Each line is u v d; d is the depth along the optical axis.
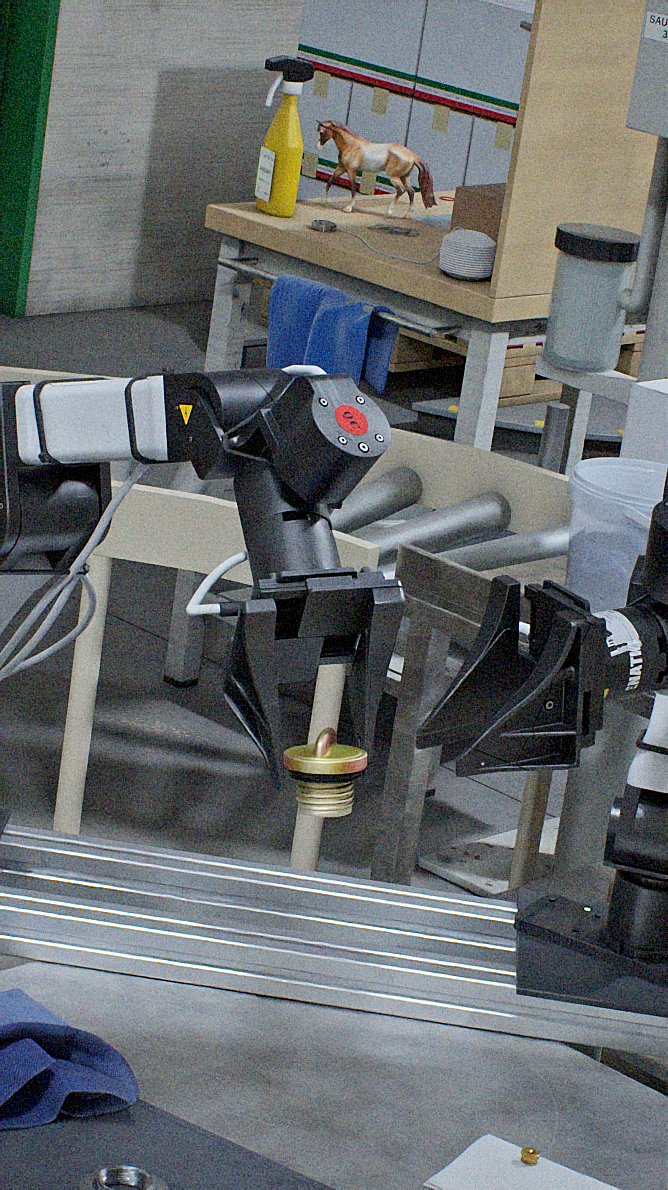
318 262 5.192
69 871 2.540
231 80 8.405
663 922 2.437
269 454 2.024
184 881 2.529
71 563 2.285
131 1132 2.176
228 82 8.399
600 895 4.322
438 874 4.938
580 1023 2.414
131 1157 2.142
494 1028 2.414
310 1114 2.243
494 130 7.457
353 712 2.006
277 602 1.976
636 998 2.399
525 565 4.147
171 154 8.326
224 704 5.548
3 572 2.249
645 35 4.505
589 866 4.418
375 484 4.402
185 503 4.046
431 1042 2.383
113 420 2.135
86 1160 2.129
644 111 4.525
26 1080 2.150
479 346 5.017
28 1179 2.093
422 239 5.324
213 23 8.290
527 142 4.884
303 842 4.082
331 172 7.827
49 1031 2.187
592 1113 2.308
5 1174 2.095
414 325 5.011
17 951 2.419
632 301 4.763
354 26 7.714
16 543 2.225
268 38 8.459
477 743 1.985
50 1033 2.188
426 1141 2.229
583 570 3.892
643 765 2.392
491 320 4.958
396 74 7.643
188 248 8.483
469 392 5.044
